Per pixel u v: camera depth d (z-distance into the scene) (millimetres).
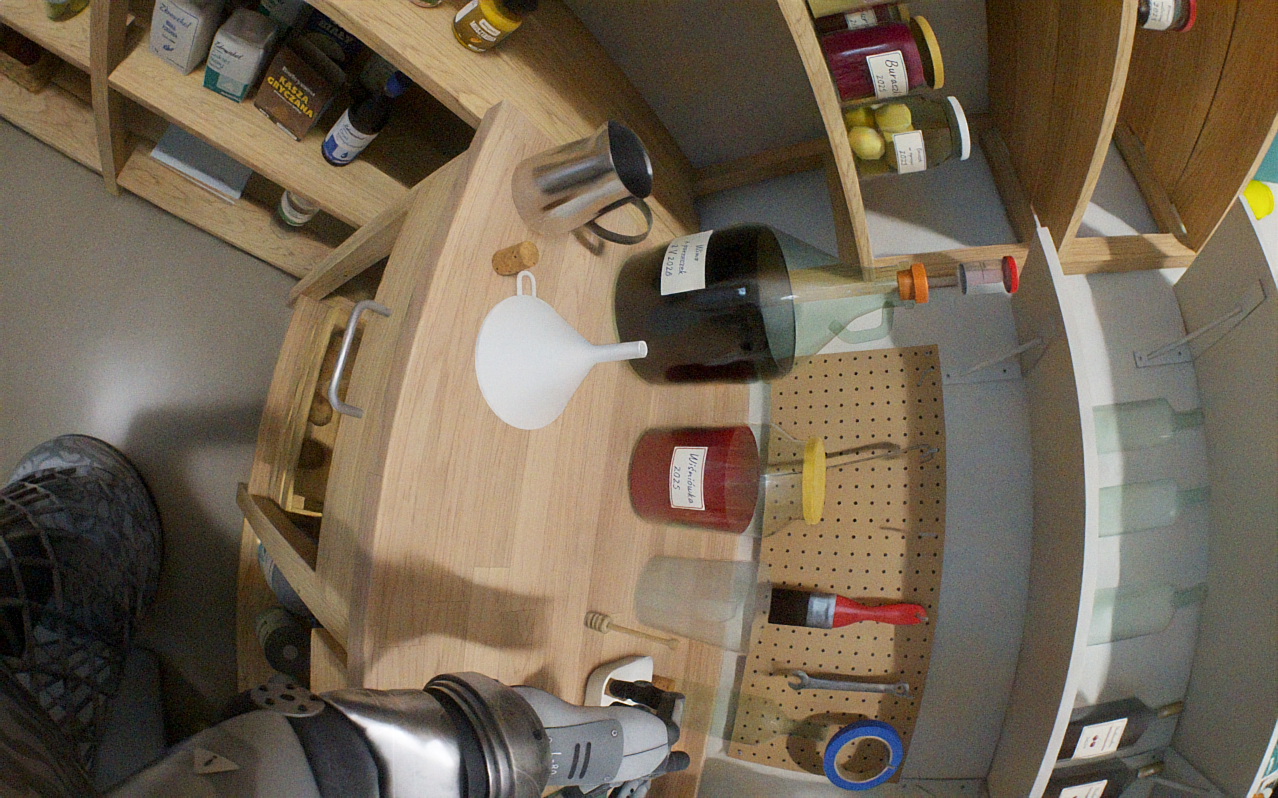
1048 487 367
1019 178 501
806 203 784
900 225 660
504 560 346
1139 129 323
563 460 421
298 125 484
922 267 372
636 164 391
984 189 576
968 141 356
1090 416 280
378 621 241
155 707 288
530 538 374
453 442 318
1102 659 257
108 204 450
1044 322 381
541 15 500
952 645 416
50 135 239
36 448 262
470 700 117
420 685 255
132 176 451
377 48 313
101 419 457
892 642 458
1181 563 216
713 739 543
